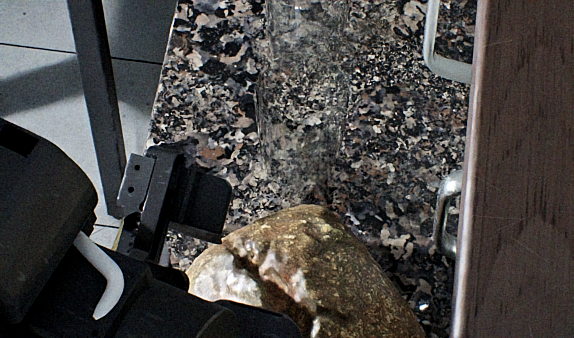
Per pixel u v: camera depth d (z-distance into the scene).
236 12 1.165
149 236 0.711
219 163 1.090
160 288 0.598
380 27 1.161
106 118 1.833
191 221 0.726
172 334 0.576
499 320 0.496
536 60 0.554
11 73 2.213
